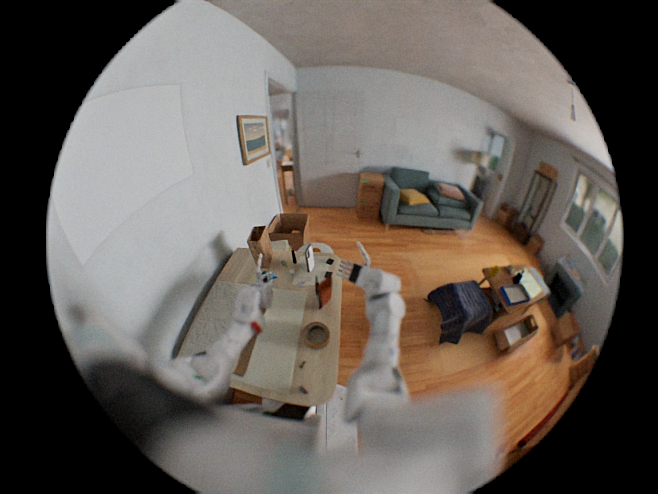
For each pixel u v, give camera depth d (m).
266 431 0.075
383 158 2.552
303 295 0.762
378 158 2.561
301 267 0.909
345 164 2.564
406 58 1.109
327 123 2.151
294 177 2.787
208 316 0.616
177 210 0.566
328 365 0.513
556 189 1.221
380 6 0.305
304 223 1.909
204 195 0.745
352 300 1.552
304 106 1.984
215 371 0.273
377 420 0.076
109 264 0.214
